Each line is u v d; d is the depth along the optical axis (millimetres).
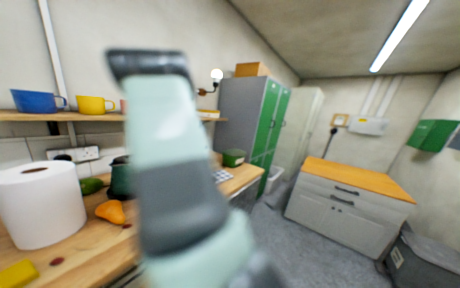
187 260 95
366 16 1018
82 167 671
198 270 96
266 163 1514
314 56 1765
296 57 1848
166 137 138
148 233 101
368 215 1090
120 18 617
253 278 124
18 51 461
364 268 1045
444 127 1390
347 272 1005
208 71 1065
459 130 1186
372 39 1288
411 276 861
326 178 1210
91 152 657
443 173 1292
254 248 150
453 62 1567
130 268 426
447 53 1398
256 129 1059
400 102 2122
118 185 552
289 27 1233
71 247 373
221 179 781
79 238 398
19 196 309
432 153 1524
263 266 134
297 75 2658
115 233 423
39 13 468
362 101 2377
